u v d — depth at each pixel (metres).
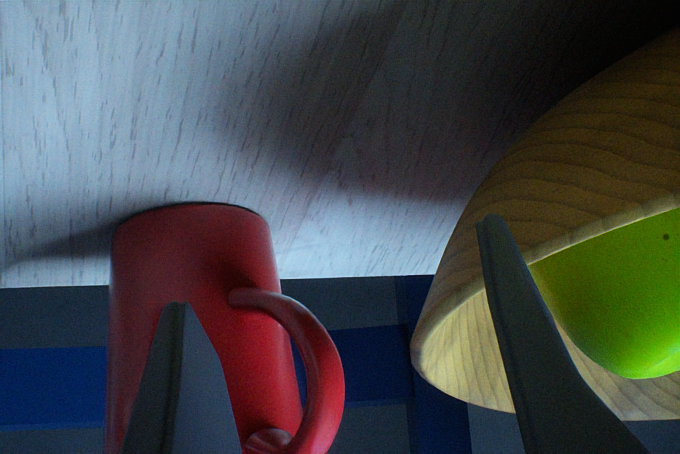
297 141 0.506
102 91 0.457
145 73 0.448
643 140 0.369
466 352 0.504
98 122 0.477
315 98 0.476
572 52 0.463
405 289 1.030
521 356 0.155
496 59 0.462
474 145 0.524
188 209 0.546
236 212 0.552
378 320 1.696
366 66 0.458
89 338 1.627
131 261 0.546
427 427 1.009
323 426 0.498
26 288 1.633
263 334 0.537
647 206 0.356
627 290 0.409
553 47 0.458
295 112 0.484
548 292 0.433
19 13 0.407
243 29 0.428
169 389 0.169
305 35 0.435
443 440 1.009
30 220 0.550
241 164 0.520
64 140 0.487
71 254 0.588
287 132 0.499
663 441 1.037
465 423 1.014
